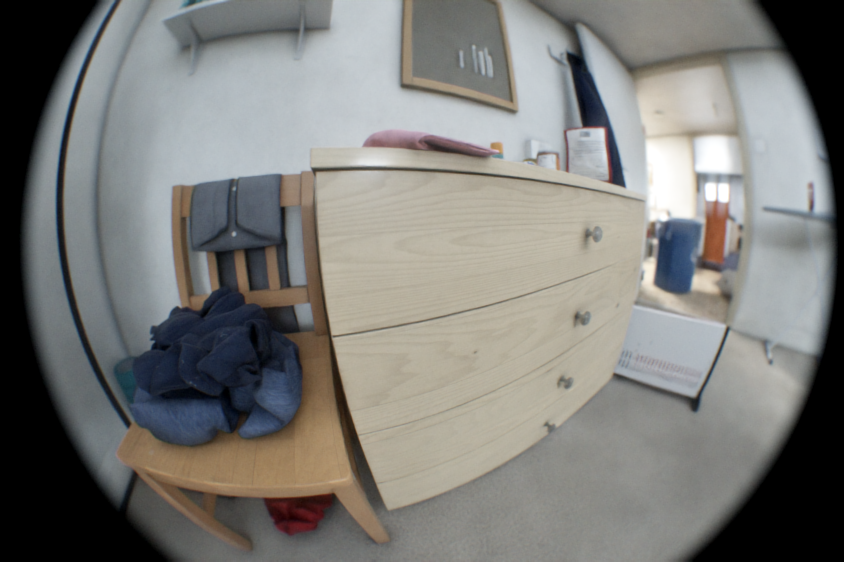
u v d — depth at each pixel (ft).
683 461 0.703
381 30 1.896
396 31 1.961
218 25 1.000
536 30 2.776
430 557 0.694
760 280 1.451
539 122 2.948
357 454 1.765
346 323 0.808
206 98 1.312
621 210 1.616
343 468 0.626
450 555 0.707
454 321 1.002
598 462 1.293
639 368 2.128
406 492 1.096
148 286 1.244
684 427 1.085
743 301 1.864
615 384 2.334
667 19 1.519
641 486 0.772
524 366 1.285
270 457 0.582
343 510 1.081
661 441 1.125
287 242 1.808
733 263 5.969
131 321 1.099
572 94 3.258
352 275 0.797
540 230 1.153
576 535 0.621
